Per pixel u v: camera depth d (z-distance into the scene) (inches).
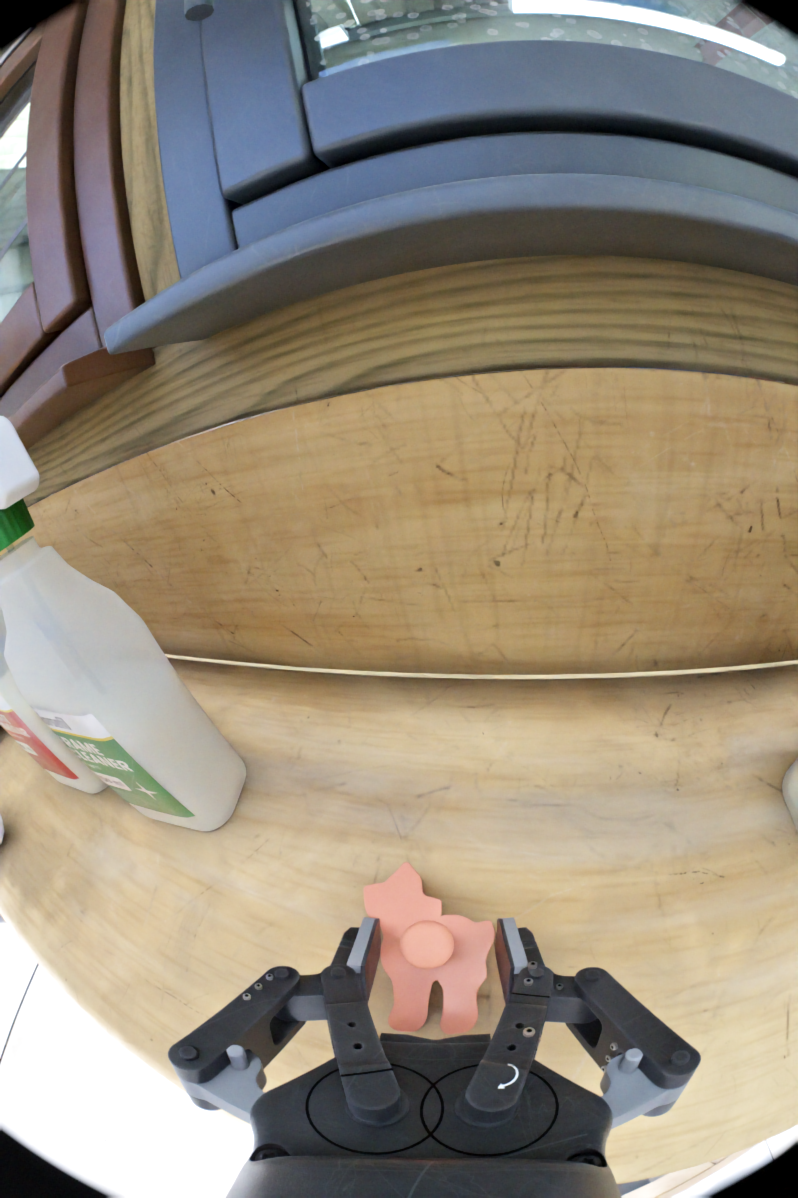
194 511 10.20
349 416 7.84
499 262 5.58
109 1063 8.62
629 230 3.44
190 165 4.39
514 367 6.78
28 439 8.51
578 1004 2.77
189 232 5.50
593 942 4.89
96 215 4.96
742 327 4.84
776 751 6.66
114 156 3.94
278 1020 2.90
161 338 5.64
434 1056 2.08
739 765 6.84
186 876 7.02
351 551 9.88
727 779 6.69
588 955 4.70
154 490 10.06
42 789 9.09
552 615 9.70
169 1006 4.10
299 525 9.74
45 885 6.04
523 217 3.35
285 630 12.19
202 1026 2.05
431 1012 4.35
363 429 7.96
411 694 11.33
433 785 8.71
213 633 13.26
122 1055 9.90
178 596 12.56
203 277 4.15
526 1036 2.11
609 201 2.75
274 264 4.01
